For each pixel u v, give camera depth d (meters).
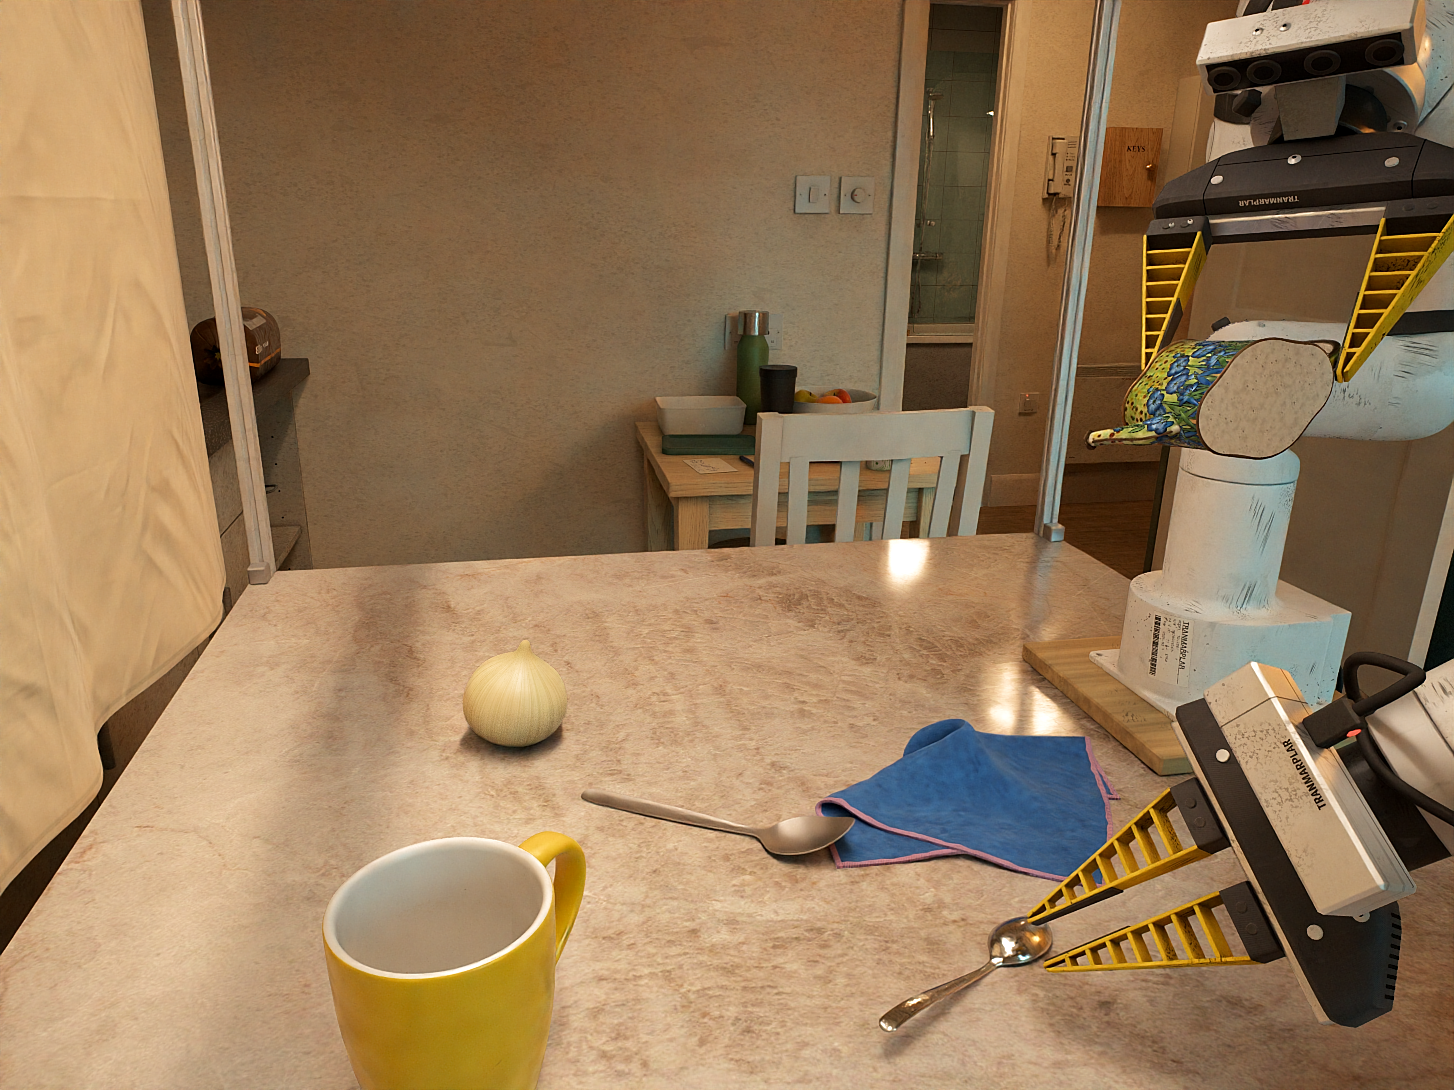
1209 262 2.663
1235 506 0.732
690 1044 0.476
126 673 0.792
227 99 2.142
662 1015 0.493
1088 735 0.764
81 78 0.722
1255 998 0.509
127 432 0.781
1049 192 4.127
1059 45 3.995
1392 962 0.397
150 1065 0.460
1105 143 4.128
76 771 0.645
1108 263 4.317
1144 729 0.741
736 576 1.088
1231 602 0.752
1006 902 0.577
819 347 2.554
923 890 0.586
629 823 0.647
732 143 2.362
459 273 2.338
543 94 2.254
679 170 2.358
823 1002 0.502
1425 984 0.519
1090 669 0.839
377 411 2.399
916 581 1.081
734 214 2.413
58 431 0.702
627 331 2.451
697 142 2.346
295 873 0.594
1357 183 0.485
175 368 0.878
